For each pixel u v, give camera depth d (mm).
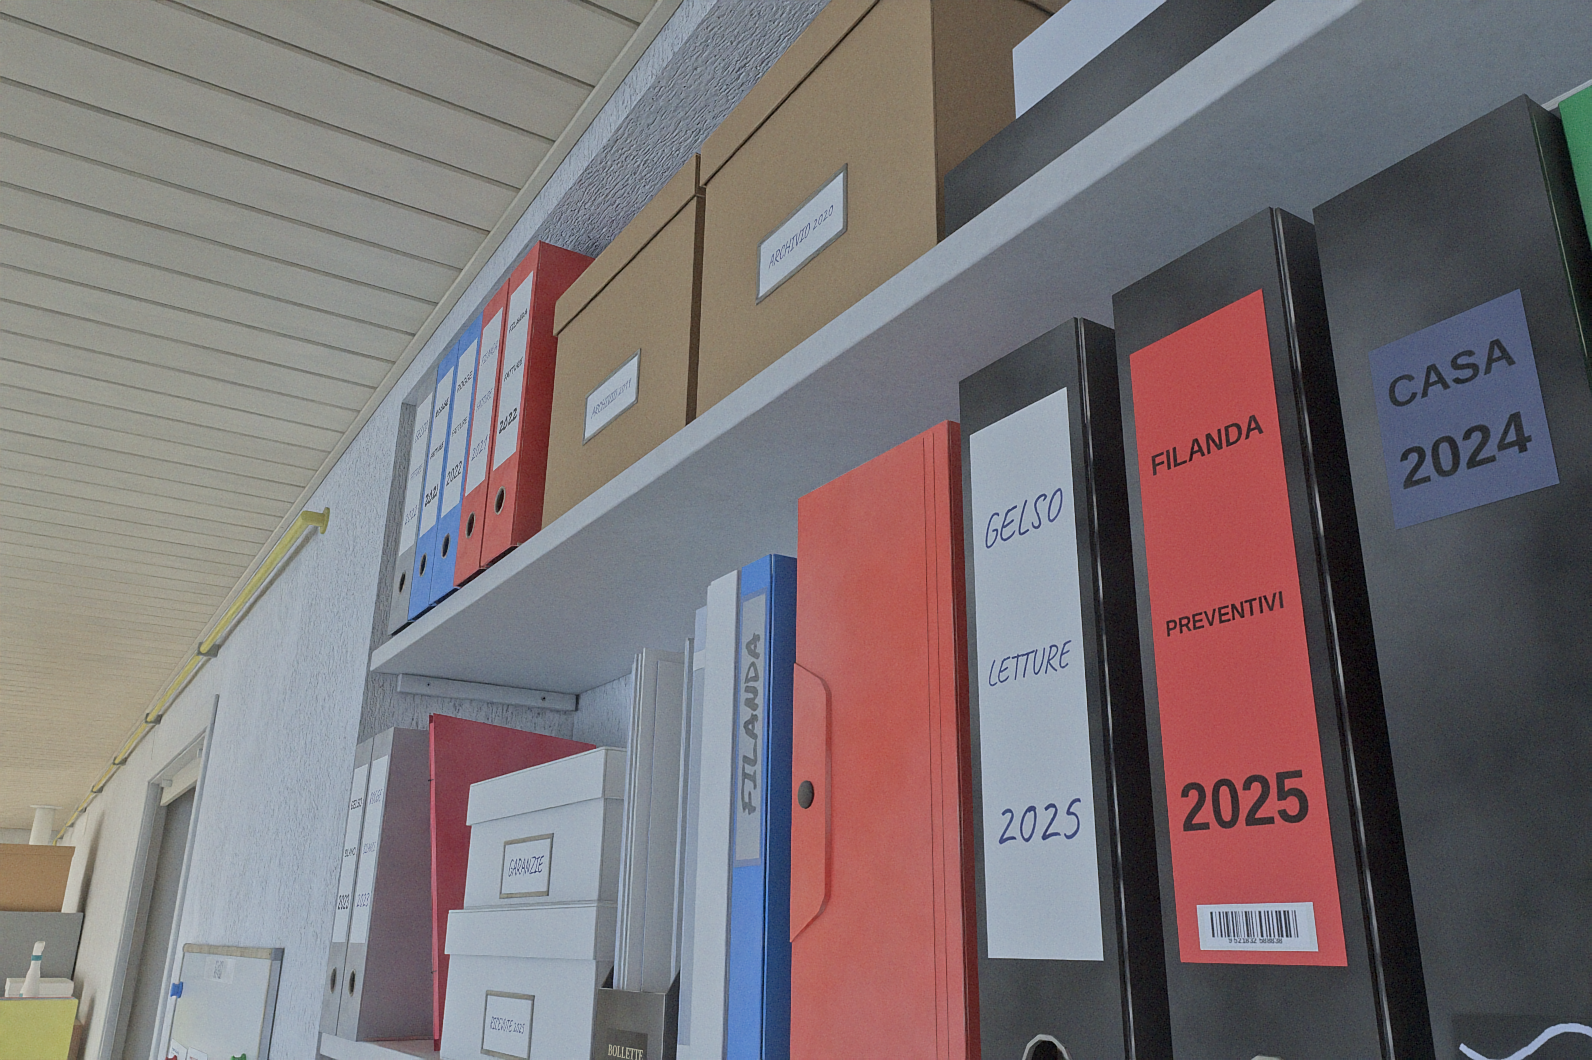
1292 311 419
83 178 1248
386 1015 1252
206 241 1361
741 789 701
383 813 1304
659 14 1009
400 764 1327
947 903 541
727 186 890
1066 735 468
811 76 805
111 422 1840
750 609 732
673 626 1283
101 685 3781
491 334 1294
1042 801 472
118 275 1431
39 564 2551
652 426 925
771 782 682
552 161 1201
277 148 1197
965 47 698
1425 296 374
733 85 1024
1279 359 416
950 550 588
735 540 1006
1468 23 436
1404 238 384
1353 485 383
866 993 578
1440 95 473
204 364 1650
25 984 4081
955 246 607
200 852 2468
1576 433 328
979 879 494
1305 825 375
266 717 2090
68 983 4345
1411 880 344
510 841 1036
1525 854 319
